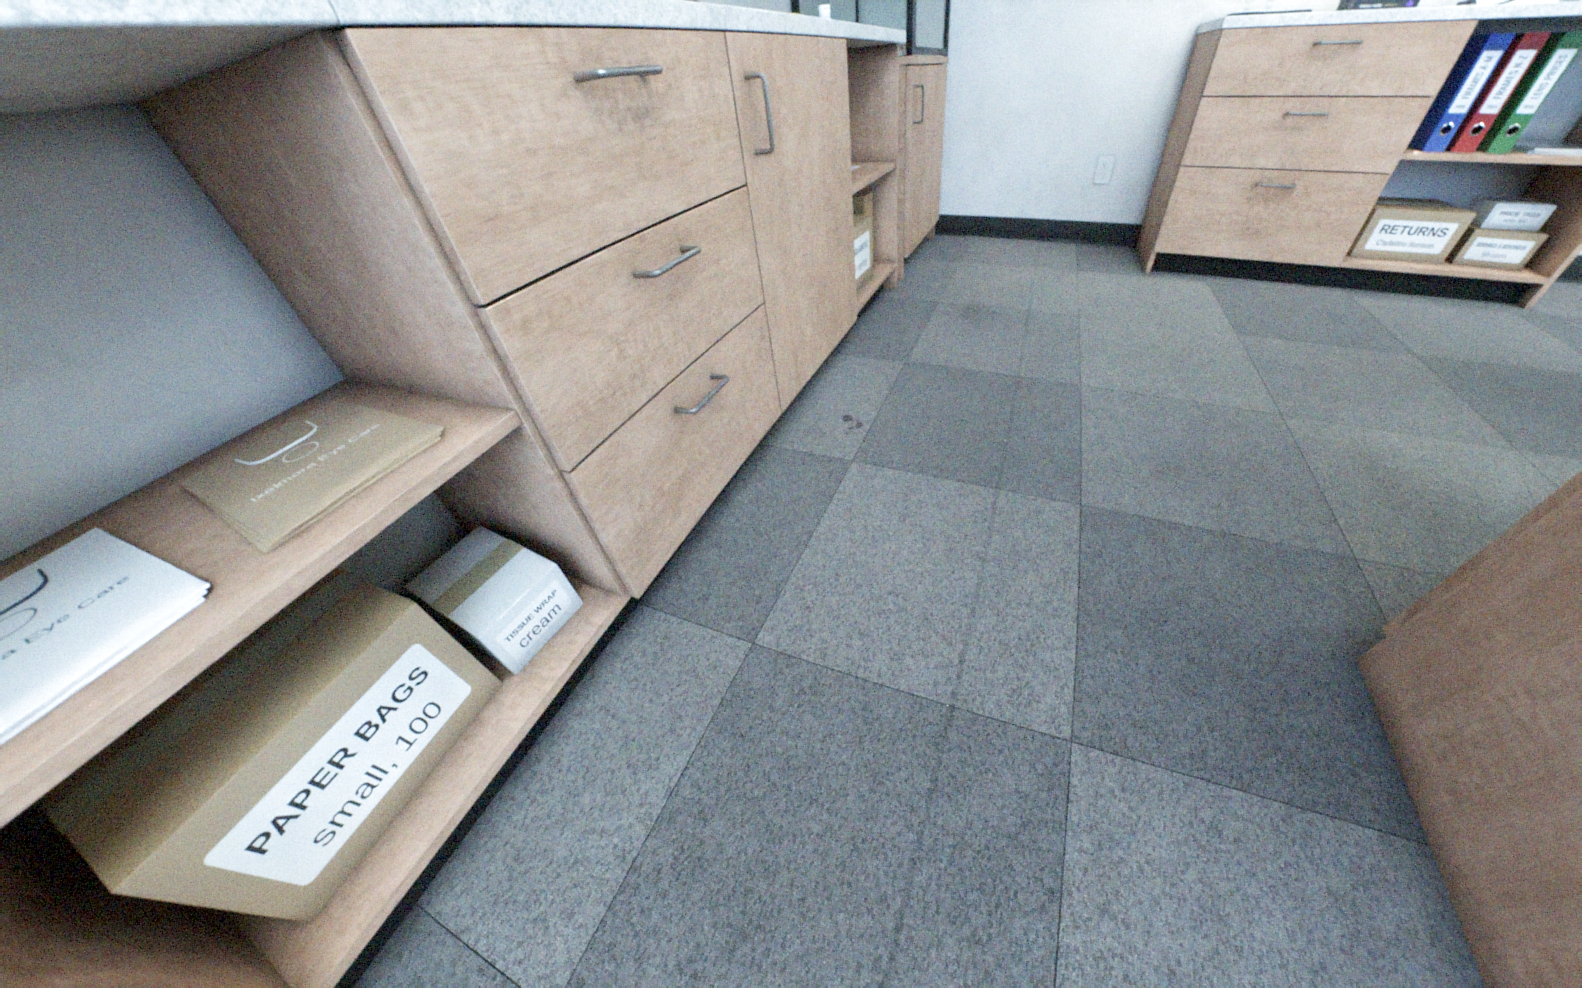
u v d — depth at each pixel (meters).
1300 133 1.453
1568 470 0.930
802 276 1.089
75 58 0.258
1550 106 1.410
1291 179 1.534
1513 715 0.459
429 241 0.406
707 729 0.705
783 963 0.499
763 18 0.744
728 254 0.811
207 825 0.375
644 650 0.812
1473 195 1.613
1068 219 2.217
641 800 0.636
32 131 0.380
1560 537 0.450
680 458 0.810
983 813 0.594
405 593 0.789
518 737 0.612
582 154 0.510
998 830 0.578
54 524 0.435
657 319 0.686
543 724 0.713
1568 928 0.375
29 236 0.391
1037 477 1.051
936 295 1.851
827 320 1.280
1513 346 1.323
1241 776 0.590
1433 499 0.904
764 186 0.864
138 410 0.475
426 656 0.548
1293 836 0.536
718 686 0.755
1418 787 0.542
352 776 0.484
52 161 0.393
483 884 0.568
